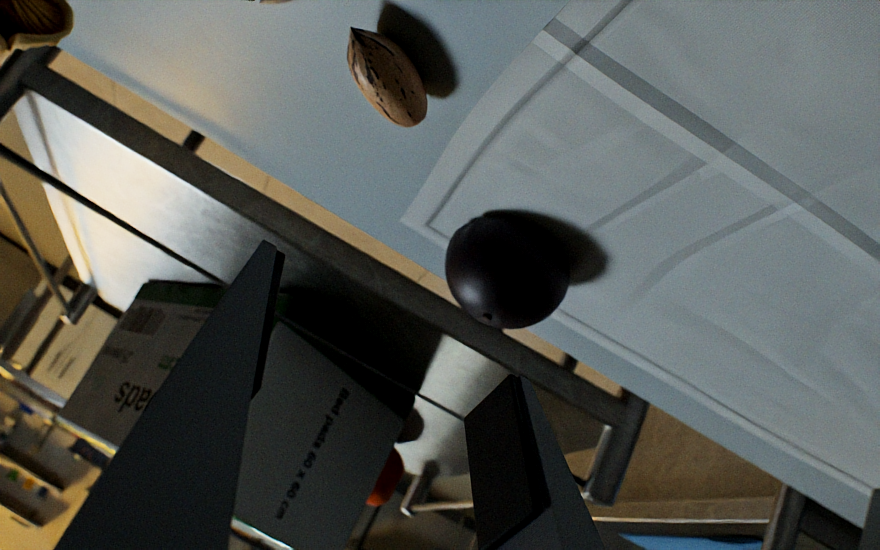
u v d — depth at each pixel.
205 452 0.083
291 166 0.355
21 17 0.275
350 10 0.244
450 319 0.453
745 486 0.563
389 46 0.239
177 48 0.309
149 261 0.605
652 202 0.259
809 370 0.305
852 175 0.206
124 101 2.428
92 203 0.415
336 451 0.517
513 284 0.298
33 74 0.421
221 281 0.425
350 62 0.240
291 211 0.444
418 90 0.249
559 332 0.381
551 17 0.210
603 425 0.466
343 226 2.501
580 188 0.271
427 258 0.375
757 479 0.556
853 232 0.225
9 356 3.007
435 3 0.225
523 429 0.133
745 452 0.408
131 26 0.310
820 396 0.318
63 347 5.014
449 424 0.616
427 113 0.275
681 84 0.208
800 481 0.410
